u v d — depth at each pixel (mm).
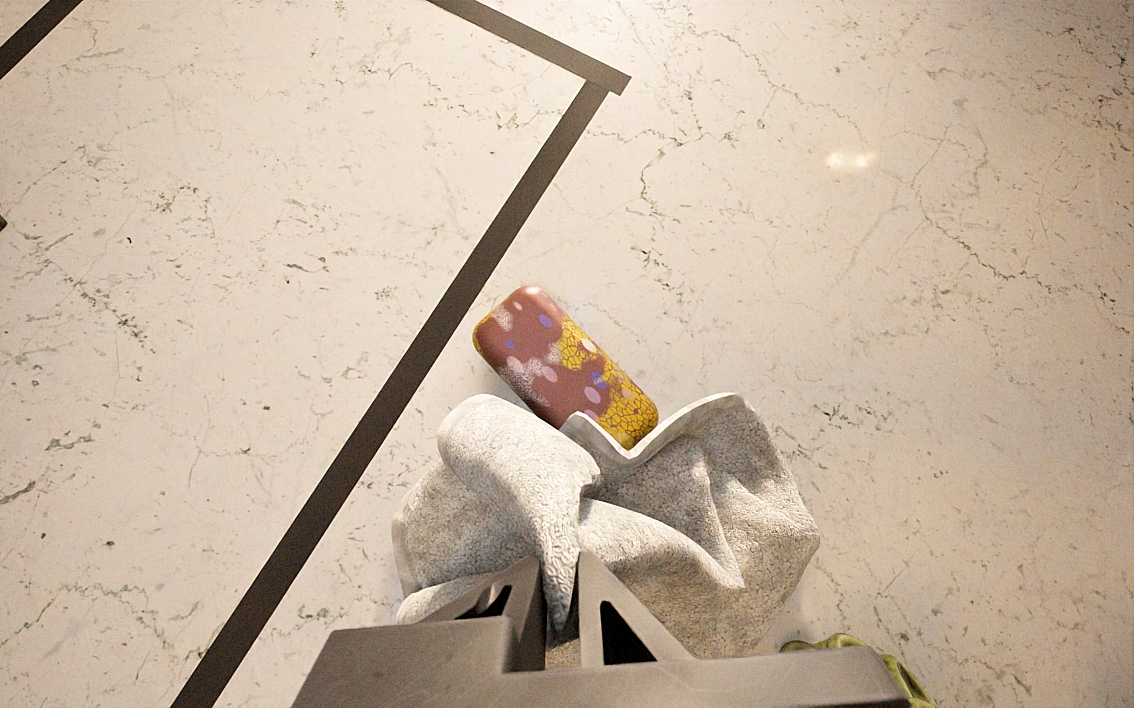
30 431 248
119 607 232
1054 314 286
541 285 277
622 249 284
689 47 318
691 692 56
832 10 329
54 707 222
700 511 217
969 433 268
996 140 312
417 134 295
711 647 221
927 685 239
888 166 304
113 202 277
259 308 267
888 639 243
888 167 304
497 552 220
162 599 233
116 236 273
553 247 282
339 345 264
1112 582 253
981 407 272
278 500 245
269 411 255
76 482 243
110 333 261
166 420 252
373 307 270
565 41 315
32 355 256
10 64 294
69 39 300
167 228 275
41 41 299
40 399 252
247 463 249
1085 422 272
